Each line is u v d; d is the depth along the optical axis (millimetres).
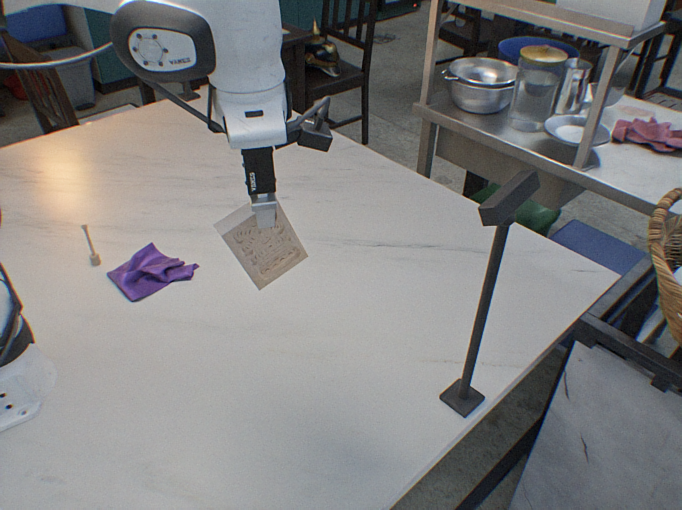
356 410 1014
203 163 1682
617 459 1106
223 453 941
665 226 989
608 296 1036
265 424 987
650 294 1237
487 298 870
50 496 876
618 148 1625
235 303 1220
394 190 1592
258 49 606
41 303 1205
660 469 1040
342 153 1751
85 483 894
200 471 915
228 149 1753
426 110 1811
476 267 1336
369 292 1259
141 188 1567
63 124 2241
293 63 2732
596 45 4267
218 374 1069
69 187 1561
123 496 879
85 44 3693
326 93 3010
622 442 1079
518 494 1389
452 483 1723
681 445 985
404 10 5434
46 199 1513
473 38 3535
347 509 872
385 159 1729
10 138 3357
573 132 1621
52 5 3489
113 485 893
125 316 1182
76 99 3612
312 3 4641
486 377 1080
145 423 982
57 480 897
